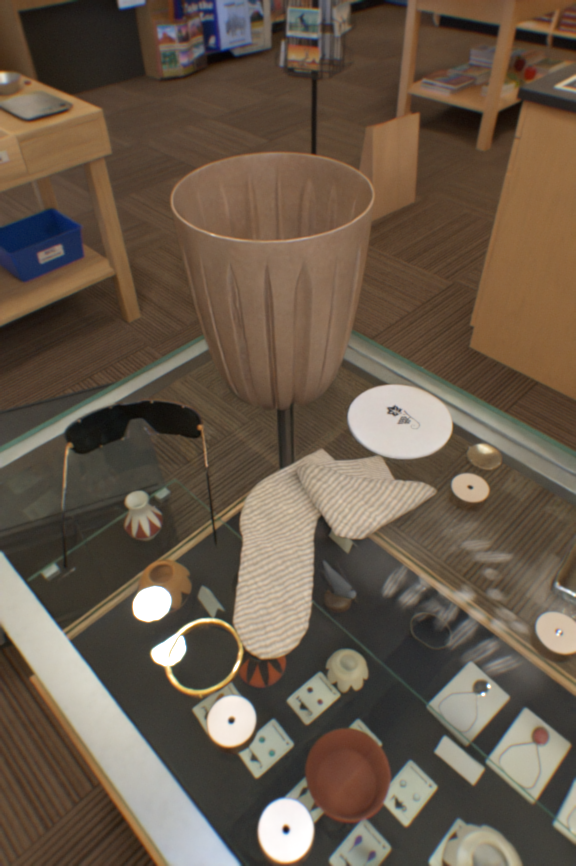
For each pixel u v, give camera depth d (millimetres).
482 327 2233
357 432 685
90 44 4457
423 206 3161
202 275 582
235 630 522
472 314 2238
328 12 2773
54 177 3513
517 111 4121
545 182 1790
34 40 4187
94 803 1273
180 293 2630
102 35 4484
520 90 1692
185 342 2384
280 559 567
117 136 3947
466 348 2322
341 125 4004
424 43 5370
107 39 4523
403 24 5863
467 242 2889
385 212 3089
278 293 565
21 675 1467
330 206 673
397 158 2971
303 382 678
